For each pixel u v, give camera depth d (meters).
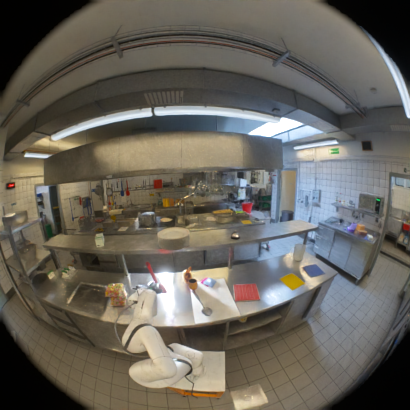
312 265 1.243
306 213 3.707
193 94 1.321
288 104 1.382
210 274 1.338
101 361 0.632
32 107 0.521
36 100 0.484
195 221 3.245
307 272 1.153
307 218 3.668
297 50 0.609
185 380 0.391
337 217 2.588
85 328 0.687
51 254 0.986
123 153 1.927
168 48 0.760
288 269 1.283
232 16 0.379
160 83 1.106
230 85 1.232
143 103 1.370
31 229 1.674
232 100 1.469
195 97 1.394
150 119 2.544
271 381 0.572
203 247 1.148
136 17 0.270
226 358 0.986
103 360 0.660
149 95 1.206
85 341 0.696
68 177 1.767
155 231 2.396
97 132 2.522
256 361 0.887
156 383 0.188
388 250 1.783
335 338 0.766
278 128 3.462
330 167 2.680
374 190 1.522
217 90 1.245
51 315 0.555
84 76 0.720
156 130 3.204
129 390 0.395
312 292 1.000
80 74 0.652
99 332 0.717
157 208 4.563
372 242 1.288
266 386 0.525
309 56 0.622
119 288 0.861
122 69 0.898
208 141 2.134
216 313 0.860
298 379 0.470
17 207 1.200
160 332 0.771
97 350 0.762
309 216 3.534
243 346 1.128
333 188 2.672
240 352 1.049
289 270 1.264
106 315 0.702
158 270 2.611
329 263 2.390
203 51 0.855
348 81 0.661
